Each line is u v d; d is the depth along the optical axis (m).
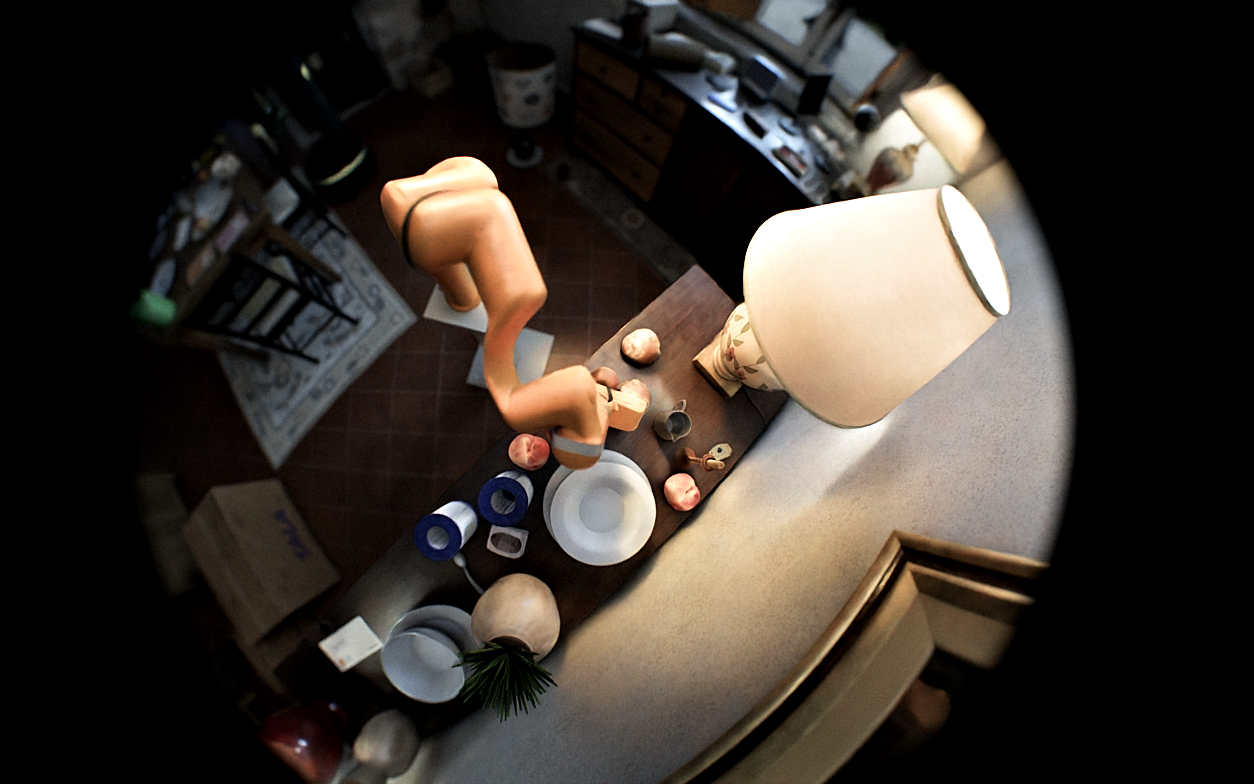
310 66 1.295
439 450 1.603
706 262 1.804
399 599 0.642
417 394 1.617
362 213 1.673
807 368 0.351
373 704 0.585
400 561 0.654
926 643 0.160
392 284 1.658
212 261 0.812
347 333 1.584
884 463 0.398
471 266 0.325
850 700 0.175
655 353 0.735
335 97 1.669
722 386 0.768
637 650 0.496
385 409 1.585
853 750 0.136
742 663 0.329
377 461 1.550
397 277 1.665
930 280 0.210
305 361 1.532
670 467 0.760
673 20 0.991
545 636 0.500
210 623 1.185
